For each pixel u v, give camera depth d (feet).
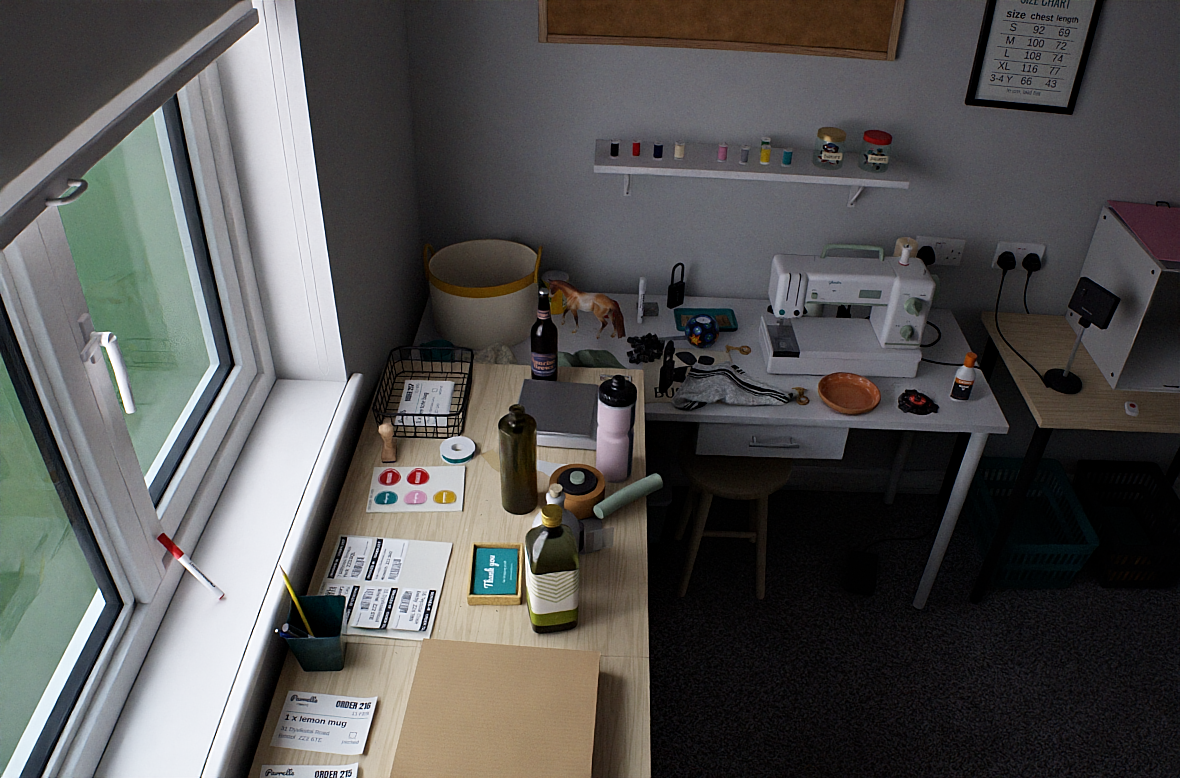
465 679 4.726
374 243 6.941
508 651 4.877
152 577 4.545
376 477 6.147
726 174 7.675
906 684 8.396
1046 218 8.404
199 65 4.091
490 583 5.405
